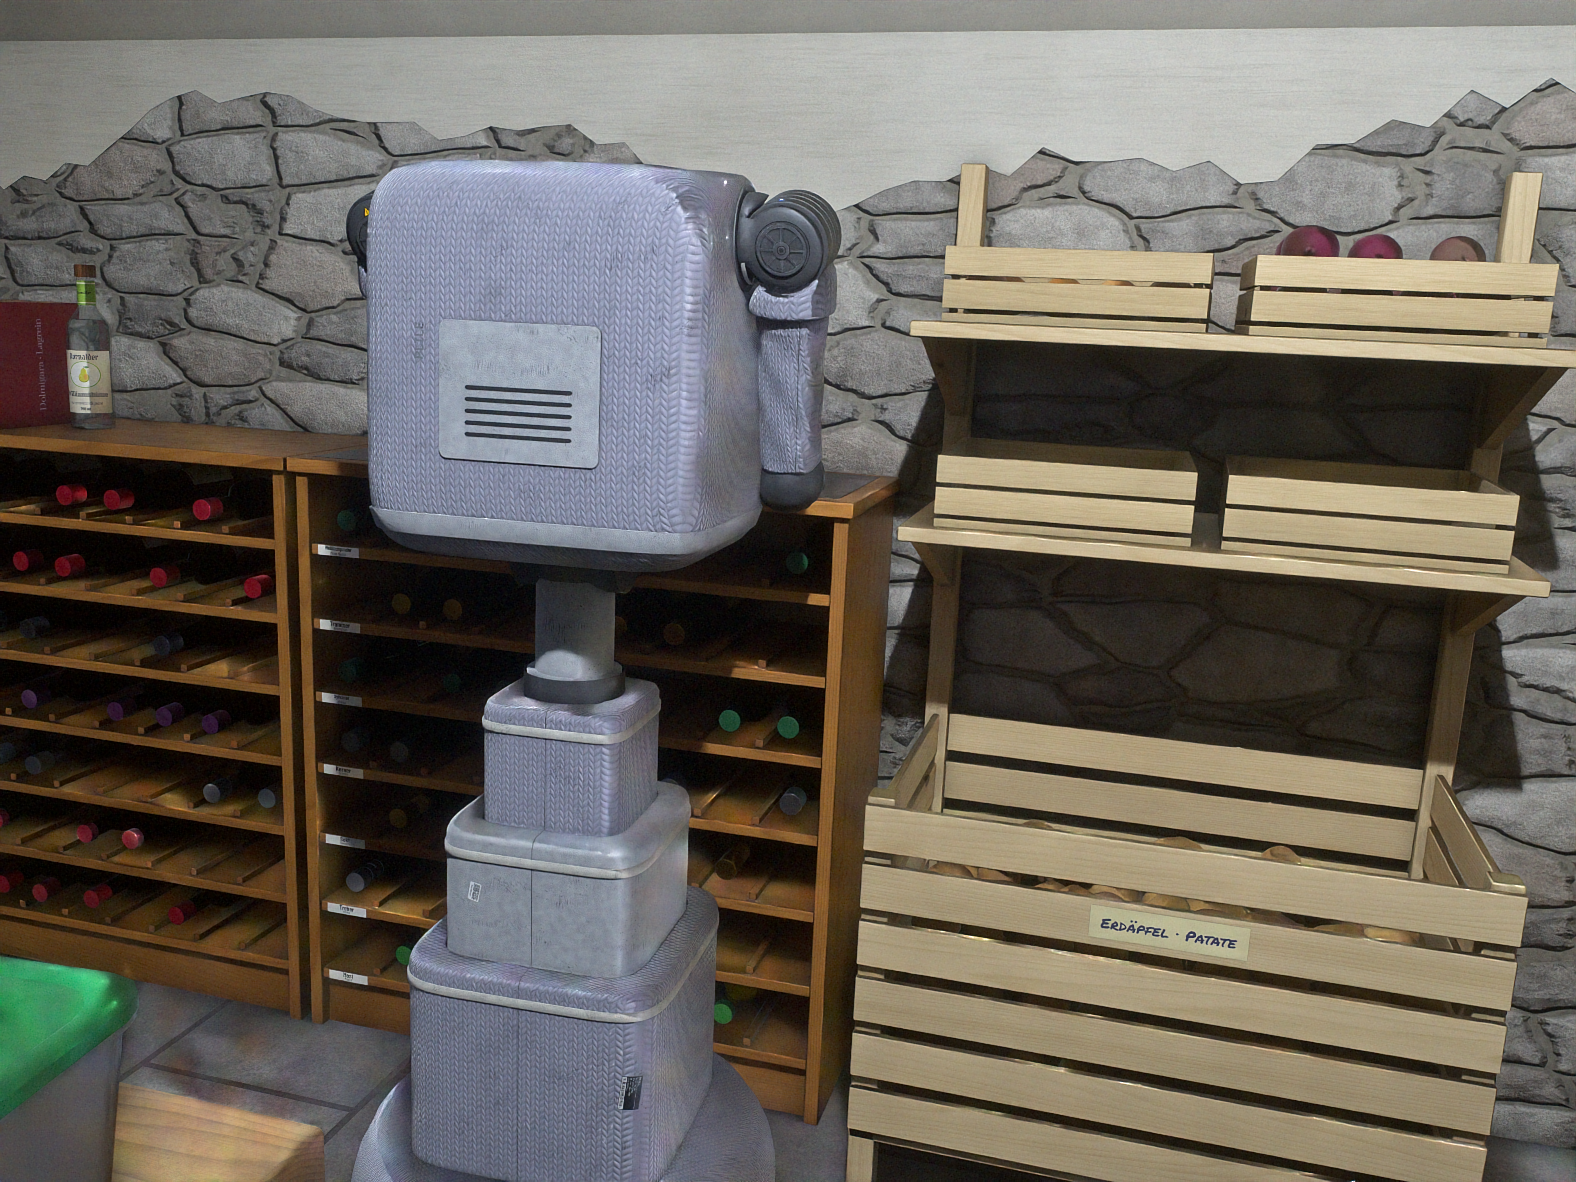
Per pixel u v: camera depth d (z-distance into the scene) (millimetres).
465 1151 1710
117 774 2540
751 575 2105
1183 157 2064
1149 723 2236
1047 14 2060
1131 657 2224
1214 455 2132
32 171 2628
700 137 2260
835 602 1984
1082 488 1829
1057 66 2089
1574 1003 2135
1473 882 1799
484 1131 1698
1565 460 1999
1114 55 2064
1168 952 1772
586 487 1500
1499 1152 2161
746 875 2213
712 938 1864
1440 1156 1724
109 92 2550
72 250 2638
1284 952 1730
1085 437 2180
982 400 2214
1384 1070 1723
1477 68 1937
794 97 2206
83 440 2282
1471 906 1658
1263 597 2151
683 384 1467
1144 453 2081
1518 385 1801
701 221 1447
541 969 1675
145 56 2515
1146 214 2094
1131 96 2068
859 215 2214
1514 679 2072
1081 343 1771
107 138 2569
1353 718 2147
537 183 1466
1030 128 2116
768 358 1637
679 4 2190
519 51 2318
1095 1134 1848
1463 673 2048
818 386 1667
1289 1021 1745
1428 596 2084
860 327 2247
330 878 2361
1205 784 2229
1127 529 1858
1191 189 2070
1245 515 1780
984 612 2278
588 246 1454
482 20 2303
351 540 2251
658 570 1541
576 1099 1658
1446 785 2033
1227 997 1761
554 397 1488
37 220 2647
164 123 2532
